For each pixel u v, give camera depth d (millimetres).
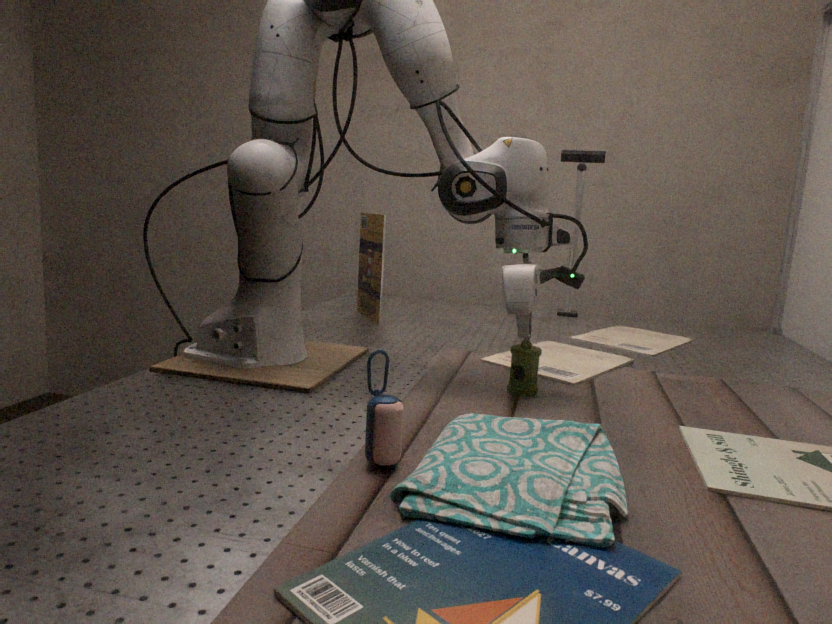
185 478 645
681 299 2456
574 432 735
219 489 626
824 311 1434
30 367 3214
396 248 2724
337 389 978
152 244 3039
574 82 2434
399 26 928
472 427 735
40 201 3170
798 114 2257
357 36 1064
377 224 1504
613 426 871
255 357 1043
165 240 3016
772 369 1284
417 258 2706
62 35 2989
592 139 2449
